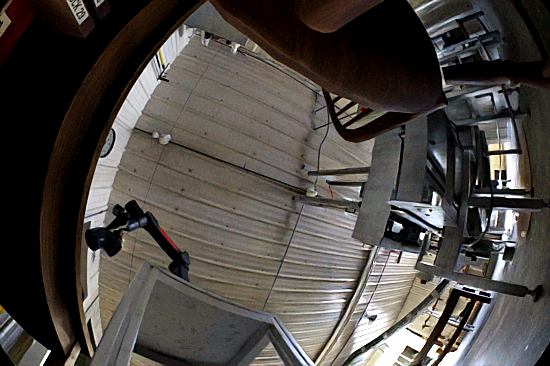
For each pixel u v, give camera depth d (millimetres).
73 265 215
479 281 330
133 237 1587
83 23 112
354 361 2565
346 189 2696
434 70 141
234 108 2052
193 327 334
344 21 65
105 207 1429
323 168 2509
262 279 2170
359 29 85
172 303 322
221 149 2014
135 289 208
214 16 1136
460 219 531
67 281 197
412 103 130
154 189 1723
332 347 2610
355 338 2927
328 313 2609
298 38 82
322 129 2541
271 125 2226
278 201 2268
